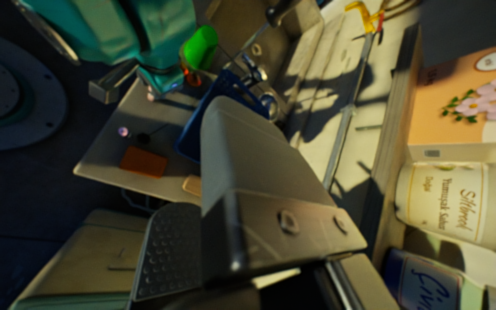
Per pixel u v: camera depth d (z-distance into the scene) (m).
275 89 0.892
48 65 0.809
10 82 0.667
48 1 0.117
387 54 0.536
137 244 0.696
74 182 0.890
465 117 0.234
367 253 0.192
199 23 0.475
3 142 0.717
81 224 0.679
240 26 0.789
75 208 0.899
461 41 0.395
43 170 0.820
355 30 0.715
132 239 0.718
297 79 0.771
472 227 0.182
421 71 0.301
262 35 0.877
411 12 0.539
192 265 0.088
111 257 0.555
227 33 0.749
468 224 0.184
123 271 0.516
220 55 0.521
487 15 0.379
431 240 0.291
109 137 0.368
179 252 0.089
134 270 0.538
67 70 0.849
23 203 0.788
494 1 0.381
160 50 0.197
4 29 0.726
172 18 0.175
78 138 0.889
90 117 0.913
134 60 0.234
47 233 0.842
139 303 0.069
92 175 0.354
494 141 0.206
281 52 0.976
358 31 0.697
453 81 0.260
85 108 0.898
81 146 0.898
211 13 0.691
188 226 0.100
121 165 0.358
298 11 0.856
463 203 0.185
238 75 0.568
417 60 0.284
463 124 0.233
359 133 0.485
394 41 0.538
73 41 0.138
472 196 0.180
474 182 0.184
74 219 0.899
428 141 0.255
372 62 0.567
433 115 0.263
